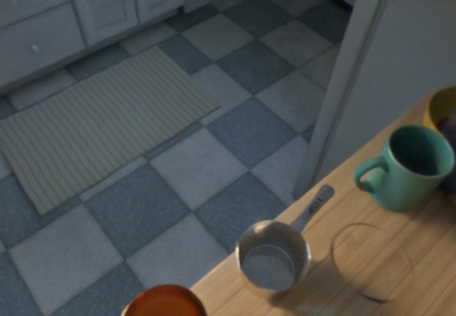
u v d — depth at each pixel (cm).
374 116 90.6
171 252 142.8
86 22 179.4
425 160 51.9
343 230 51.1
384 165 47.0
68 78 191.8
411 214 52.7
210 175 162.4
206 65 200.5
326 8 232.4
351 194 54.2
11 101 182.0
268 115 182.5
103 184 158.2
